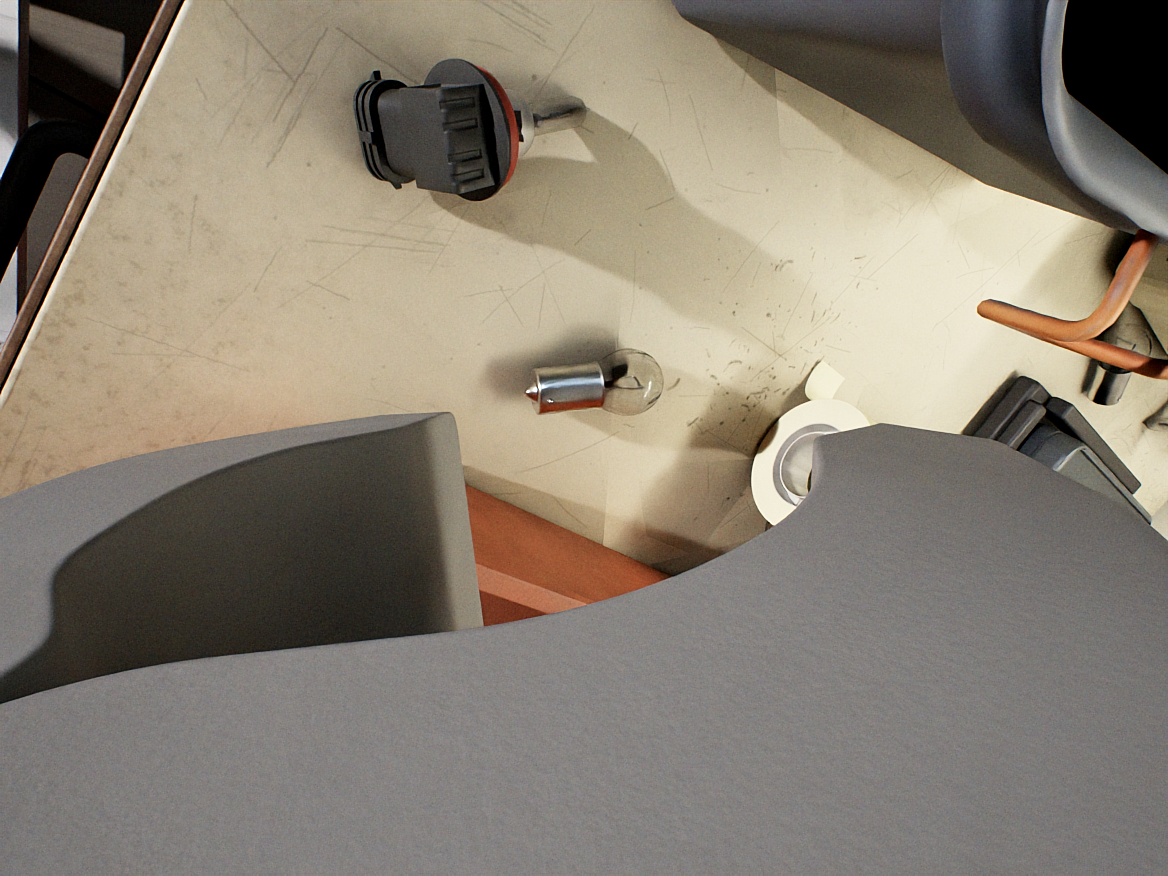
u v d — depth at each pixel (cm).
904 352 31.0
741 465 30.0
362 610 8.4
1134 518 5.0
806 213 25.4
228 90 16.8
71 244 17.0
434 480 10.1
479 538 20.0
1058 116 9.1
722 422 28.4
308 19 16.8
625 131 21.2
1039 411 33.6
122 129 16.4
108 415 19.0
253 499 6.8
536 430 24.9
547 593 18.4
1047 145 10.8
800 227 25.5
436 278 20.9
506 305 22.2
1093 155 9.9
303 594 7.5
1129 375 36.3
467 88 15.9
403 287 20.7
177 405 19.6
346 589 8.2
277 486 7.1
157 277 18.0
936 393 33.2
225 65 16.5
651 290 24.2
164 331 18.6
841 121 24.2
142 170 16.8
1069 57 26.0
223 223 18.0
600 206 22.0
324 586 7.8
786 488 28.0
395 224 19.7
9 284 70.3
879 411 32.1
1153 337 38.8
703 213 23.6
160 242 17.6
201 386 19.6
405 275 20.5
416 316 21.2
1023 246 31.0
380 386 21.8
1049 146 10.9
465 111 16.0
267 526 7.0
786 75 22.5
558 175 21.0
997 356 33.8
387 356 21.4
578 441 25.9
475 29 18.3
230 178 17.6
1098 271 34.0
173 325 18.6
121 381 18.7
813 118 23.7
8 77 63.3
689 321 25.4
